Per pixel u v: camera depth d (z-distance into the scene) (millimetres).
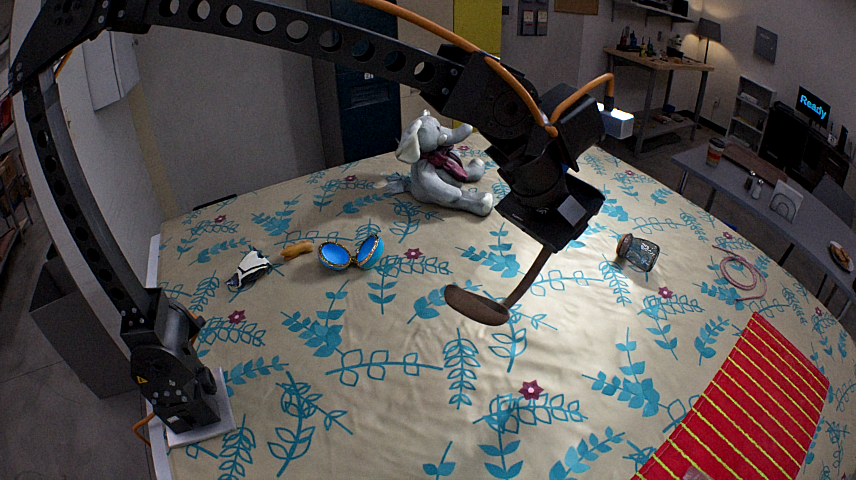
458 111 315
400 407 505
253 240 809
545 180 394
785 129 2237
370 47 304
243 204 931
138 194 1467
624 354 559
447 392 524
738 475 338
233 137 1915
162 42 1425
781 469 307
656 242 788
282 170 2177
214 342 581
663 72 3572
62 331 977
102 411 1172
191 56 1556
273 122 1996
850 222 1200
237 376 531
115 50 918
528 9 2381
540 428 470
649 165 3030
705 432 417
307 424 476
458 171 877
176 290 676
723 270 702
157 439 419
